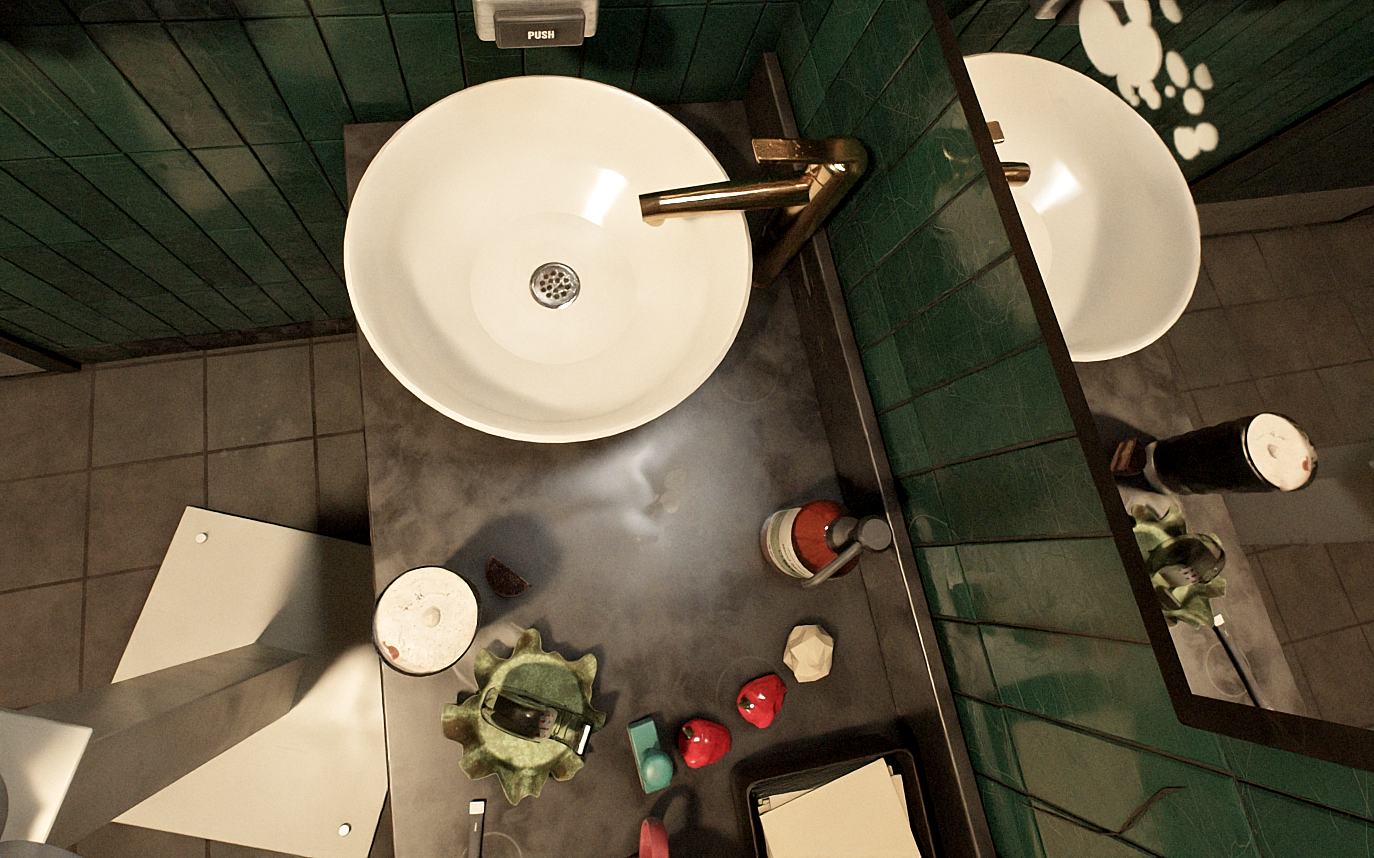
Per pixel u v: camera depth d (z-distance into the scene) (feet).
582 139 2.537
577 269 2.550
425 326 2.302
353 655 4.263
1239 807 1.251
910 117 1.939
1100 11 1.212
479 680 2.108
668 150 2.449
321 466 4.601
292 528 4.463
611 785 2.124
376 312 2.083
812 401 2.601
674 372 2.284
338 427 4.691
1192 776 1.335
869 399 2.318
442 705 2.119
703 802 2.149
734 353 2.611
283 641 4.228
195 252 3.439
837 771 2.139
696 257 2.496
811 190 2.057
